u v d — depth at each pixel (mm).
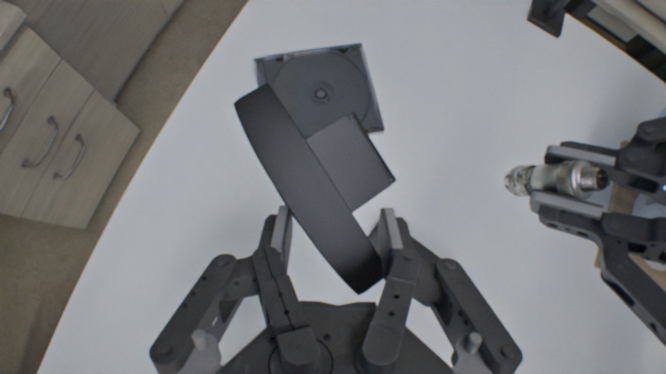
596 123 494
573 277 440
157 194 407
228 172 421
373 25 483
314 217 185
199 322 130
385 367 112
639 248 157
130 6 1068
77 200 1055
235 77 446
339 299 405
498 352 123
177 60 1354
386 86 465
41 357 1076
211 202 412
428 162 450
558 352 418
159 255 393
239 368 116
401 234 189
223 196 415
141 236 395
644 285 136
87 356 360
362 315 138
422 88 470
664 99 526
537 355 414
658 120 158
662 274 443
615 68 523
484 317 137
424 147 453
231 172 421
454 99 472
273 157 182
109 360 363
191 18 1398
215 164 421
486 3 515
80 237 1181
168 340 122
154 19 1224
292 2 477
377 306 135
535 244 443
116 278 382
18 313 1095
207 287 145
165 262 393
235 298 164
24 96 692
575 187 166
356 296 408
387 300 138
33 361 1068
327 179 187
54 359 354
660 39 775
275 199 420
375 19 485
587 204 165
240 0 1437
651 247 144
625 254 145
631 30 1157
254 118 182
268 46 460
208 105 435
